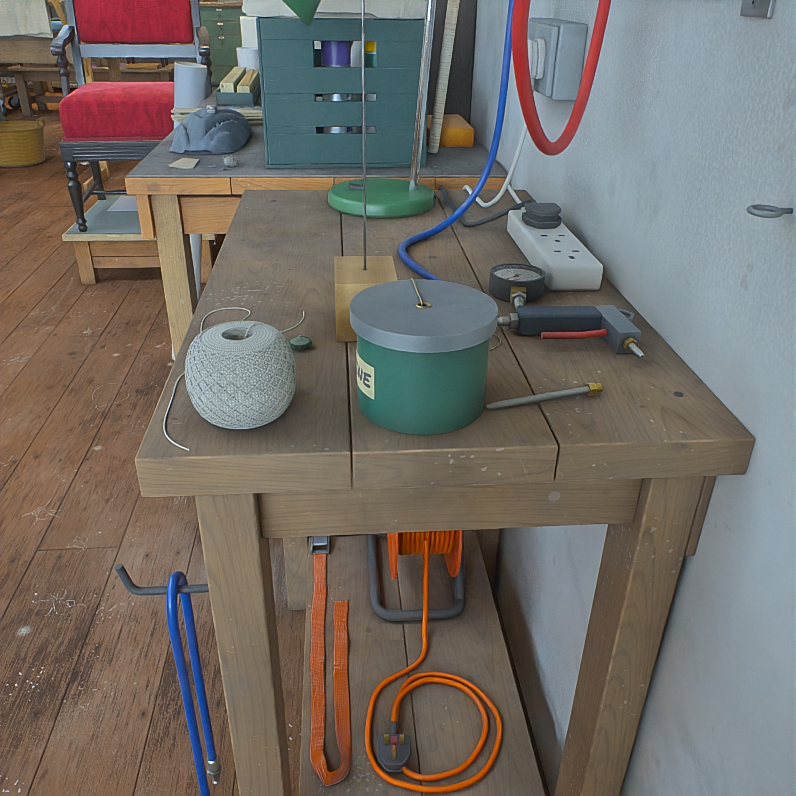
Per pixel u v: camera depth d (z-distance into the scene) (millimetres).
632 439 576
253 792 807
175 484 553
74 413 2247
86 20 3167
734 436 583
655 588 706
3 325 2796
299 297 819
